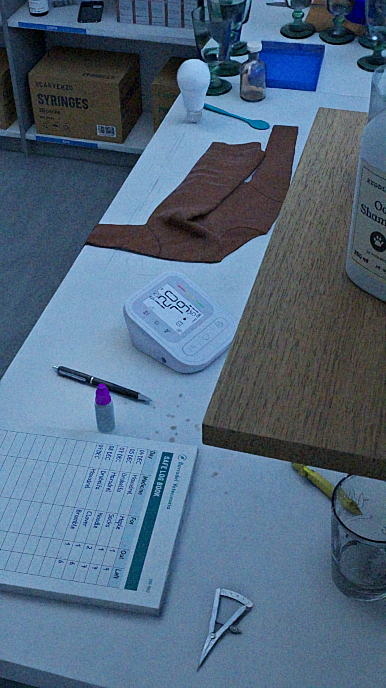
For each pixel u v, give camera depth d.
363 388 0.561
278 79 1.680
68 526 0.931
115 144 3.167
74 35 3.218
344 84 1.700
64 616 0.869
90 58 3.163
